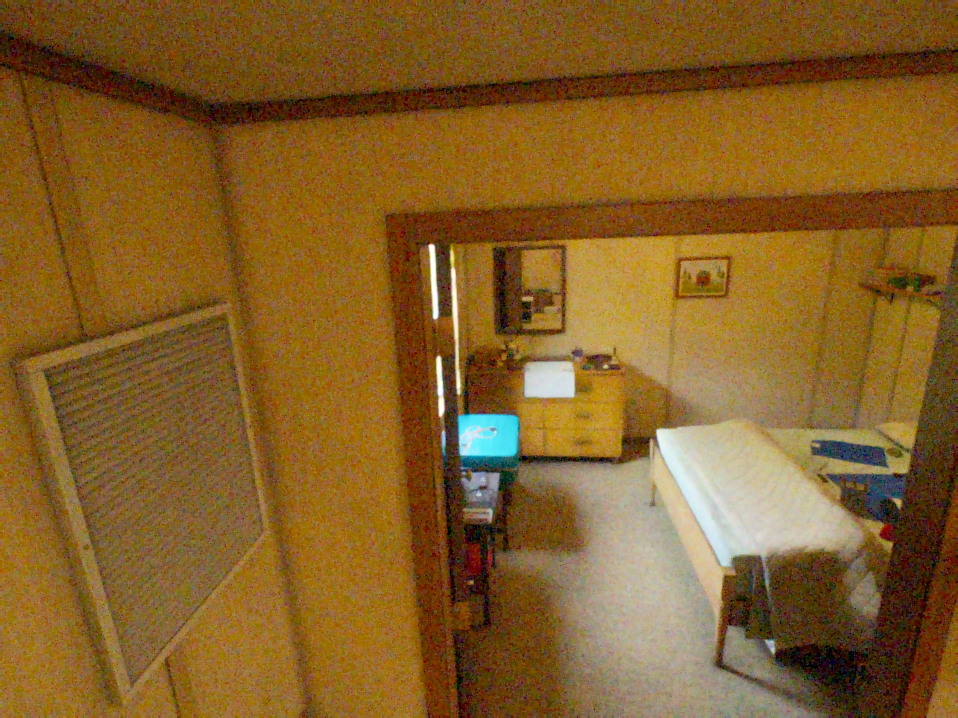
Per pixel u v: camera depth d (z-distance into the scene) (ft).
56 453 2.047
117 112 2.451
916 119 2.726
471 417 11.917
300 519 3.905
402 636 4.091
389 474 3.704
